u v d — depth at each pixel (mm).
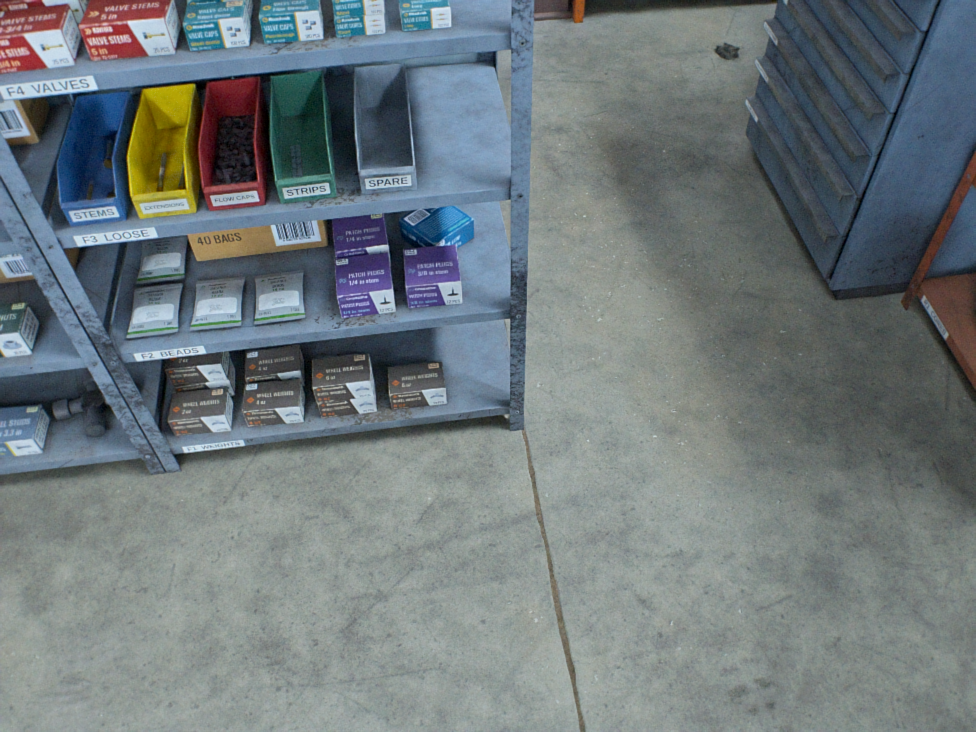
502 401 2182
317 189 1598
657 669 1842
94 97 1685
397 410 2169
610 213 2779
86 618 1932
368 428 2160
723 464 2169
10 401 2205
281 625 1918
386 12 1429
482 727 1772
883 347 2405
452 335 2325
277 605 1948
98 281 1970
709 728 1761
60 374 2260
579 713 1789
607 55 3376
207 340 1849
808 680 1819
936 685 1805
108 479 2167
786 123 2594
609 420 2261
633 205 2802
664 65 3326
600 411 2280
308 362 2273
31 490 2149
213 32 1343
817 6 2310
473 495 2124
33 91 1338
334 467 2182
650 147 2996
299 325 1872
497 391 2202
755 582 1965
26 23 1317
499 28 1390
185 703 1809
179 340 1850
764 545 2024
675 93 3204
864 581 1961
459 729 1770
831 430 2229
